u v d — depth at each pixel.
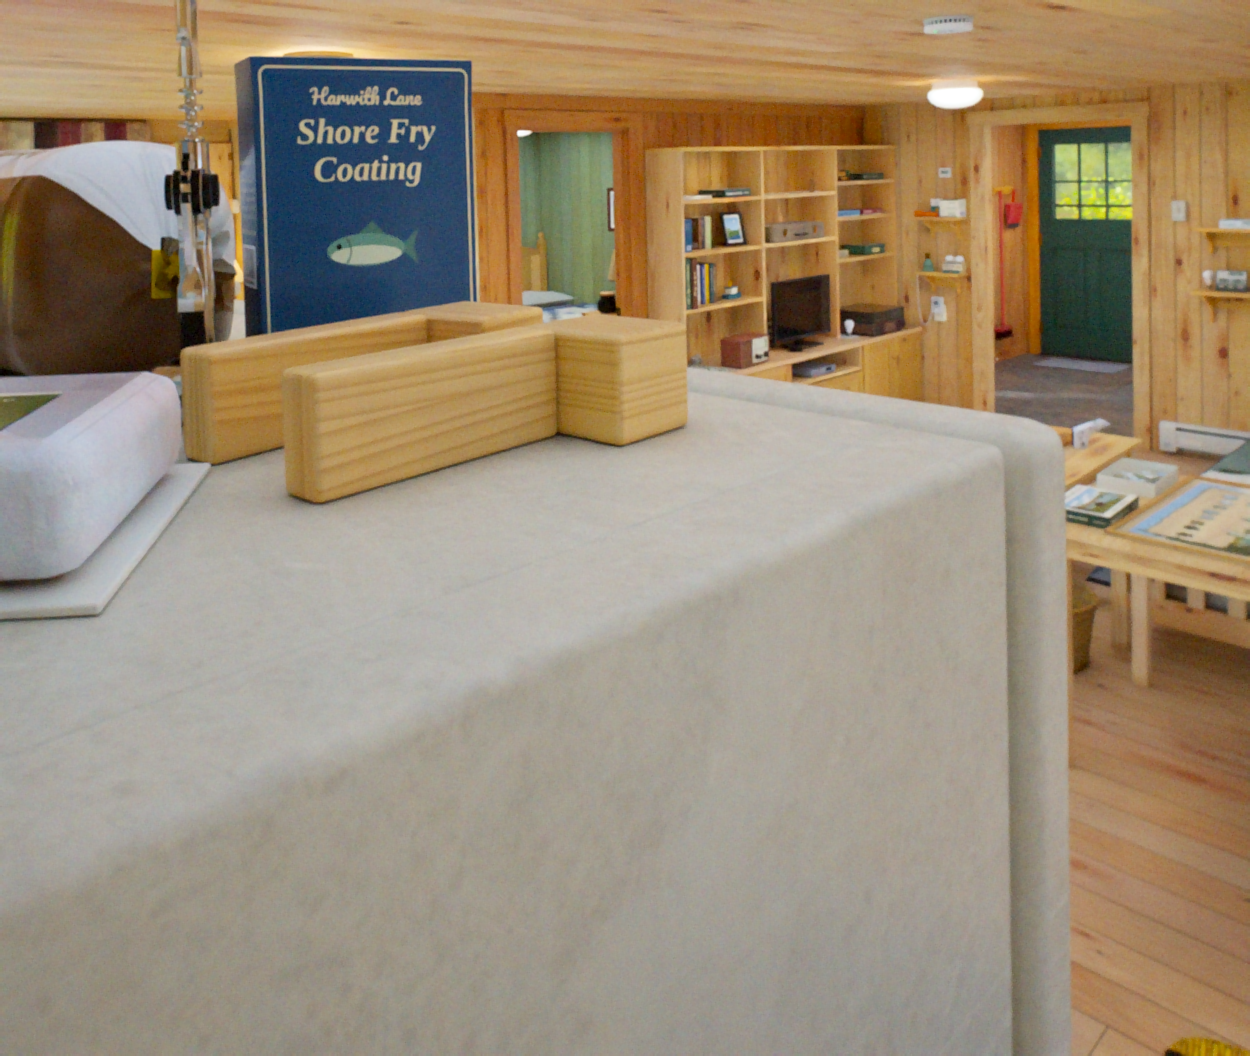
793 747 0.294
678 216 5.949
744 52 3.731
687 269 5.966
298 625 0.247
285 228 0.528
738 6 2.643
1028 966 0.411
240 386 0.392
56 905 0.161
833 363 7.068
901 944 0.335
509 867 0.222
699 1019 0.266
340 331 0.431
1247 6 2.904
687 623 0.262
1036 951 0.411
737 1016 0.277
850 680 0.313
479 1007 0.217
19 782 0.185
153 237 0.527
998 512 0.381
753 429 0.417
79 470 0.266
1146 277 6.371
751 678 0.280
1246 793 2.951
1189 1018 2.190
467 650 0.231
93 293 0.515
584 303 9.696
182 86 4.457
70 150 0.534
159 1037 0.171
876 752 0.324
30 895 0.159
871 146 7.283
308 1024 0.190
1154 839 2.764
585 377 0.405
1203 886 2.582
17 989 0.157
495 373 0.389
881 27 3.138
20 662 0.231
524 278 10.077
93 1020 0.164
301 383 0.337
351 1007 0.196
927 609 0.345
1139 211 6.385
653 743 0.253
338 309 0.540
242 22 2.678
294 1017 0.188
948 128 7.254
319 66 0.534
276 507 0.335
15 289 0.515
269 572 0.280
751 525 0.306
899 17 2.930
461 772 0.214
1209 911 2.496
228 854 0.179
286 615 0.252
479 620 0.246
